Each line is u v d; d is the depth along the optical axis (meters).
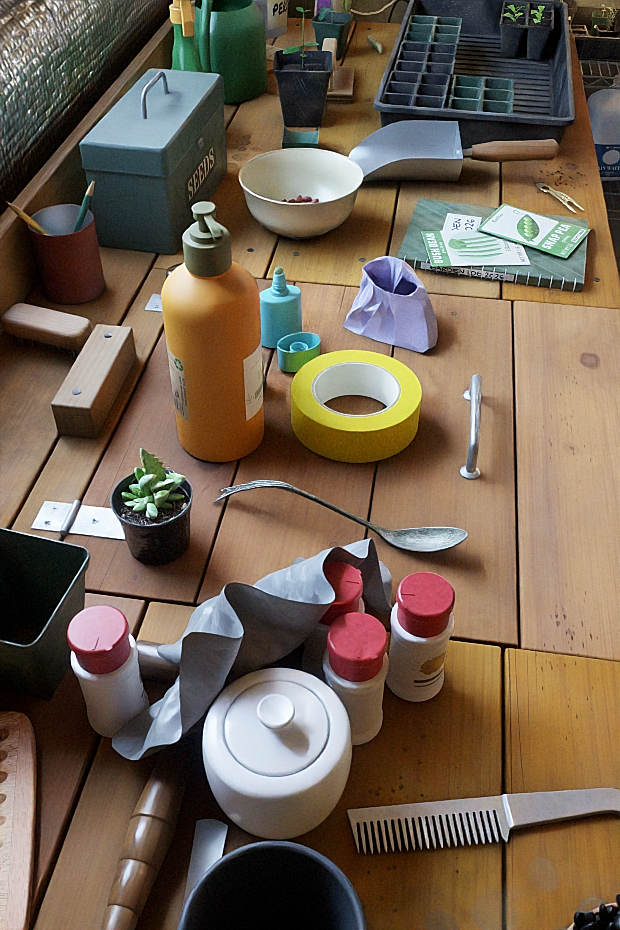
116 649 0.545
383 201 1.169
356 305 0.941
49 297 0.991
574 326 0.962
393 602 0.688
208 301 0.687
